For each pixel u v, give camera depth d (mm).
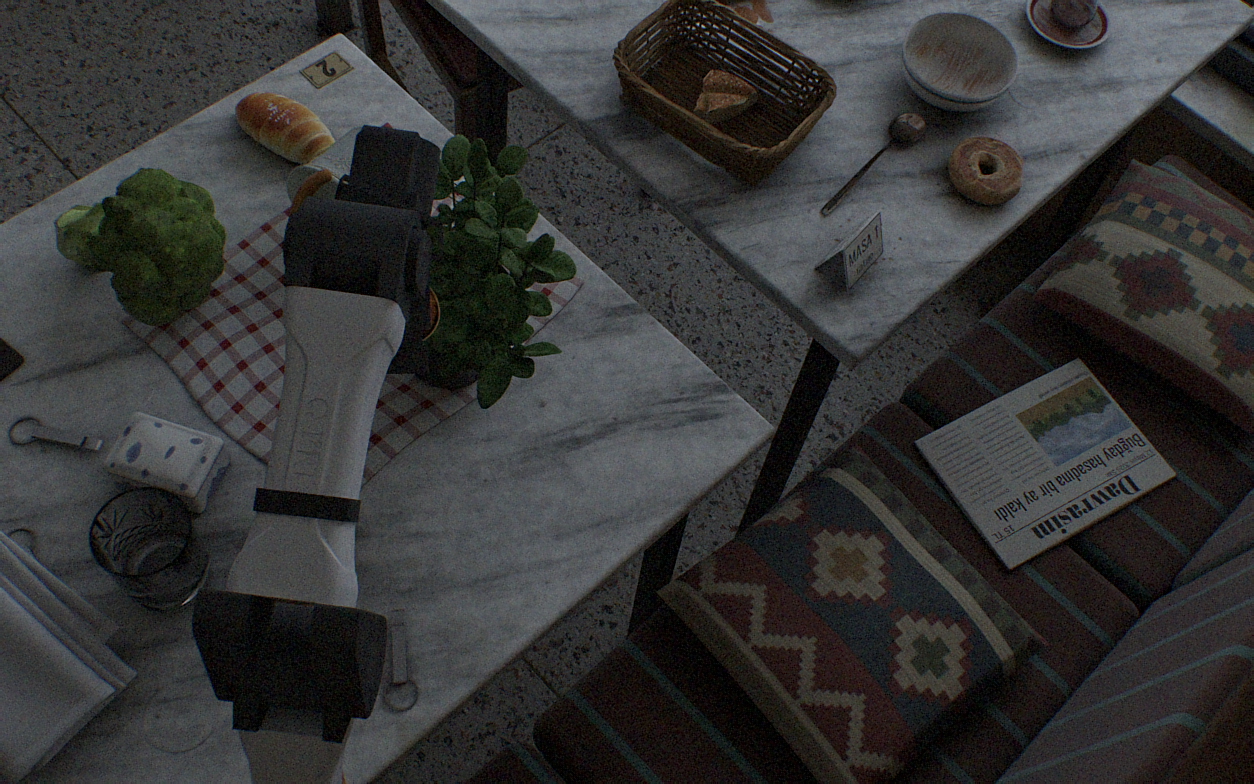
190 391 1210
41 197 2215
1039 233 2333
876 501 1451
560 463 1209
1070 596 1509
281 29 2457
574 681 1873
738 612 1379
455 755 1805
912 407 1642
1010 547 1525
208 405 1204
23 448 1169
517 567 1153
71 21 2421
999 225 1400
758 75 1462
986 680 1385
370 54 2209
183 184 1194
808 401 1504
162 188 1159
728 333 2200
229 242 1301
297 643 740
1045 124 1481
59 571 1115
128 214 1143
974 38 1492
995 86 1471
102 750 1043
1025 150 1458
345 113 1398
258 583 689
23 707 994
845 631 1359
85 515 1142
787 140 1344
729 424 1246
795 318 1334
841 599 1380
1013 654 1402
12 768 978
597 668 1423
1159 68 1544
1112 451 1604
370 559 1145
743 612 1379
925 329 2240
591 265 1326
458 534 1164
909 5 1560
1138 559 1541
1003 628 1404
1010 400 1628
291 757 763
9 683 996
